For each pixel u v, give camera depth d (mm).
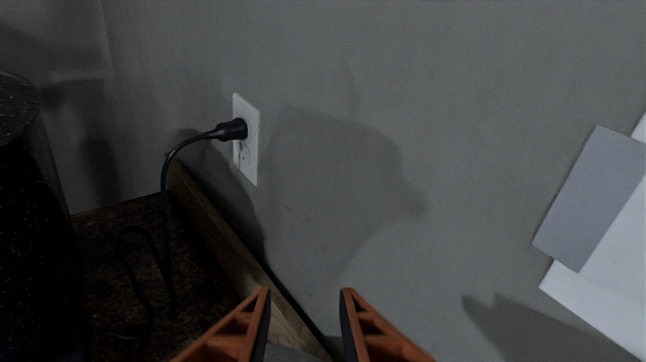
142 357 527
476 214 267
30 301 392
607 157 194
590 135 199
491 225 259
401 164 311
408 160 304
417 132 290
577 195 209
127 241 703
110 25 1044
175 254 689
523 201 237
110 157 1296
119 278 632
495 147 243
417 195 306
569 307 229
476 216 267
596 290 214
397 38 283
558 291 232
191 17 582
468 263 283
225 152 609
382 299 377
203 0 532
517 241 247
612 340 216
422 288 328
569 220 216
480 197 261
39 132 390
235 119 509
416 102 283
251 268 564
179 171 749
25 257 375
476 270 278
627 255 198
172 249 699
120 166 1333
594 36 187
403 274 343
